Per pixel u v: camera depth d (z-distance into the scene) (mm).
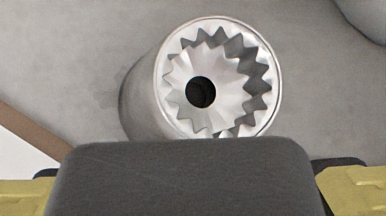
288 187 80
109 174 84
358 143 307
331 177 177
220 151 88
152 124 255
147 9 286
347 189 171
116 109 282
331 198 170
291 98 300
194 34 248
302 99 301
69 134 277
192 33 248
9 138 268
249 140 91
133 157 87
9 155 268
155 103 245
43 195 171
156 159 87
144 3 286
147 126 260
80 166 86
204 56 265
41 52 276
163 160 86
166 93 245
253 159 86
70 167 86
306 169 86
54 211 77
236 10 296
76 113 278
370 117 309
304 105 302
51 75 276
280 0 301
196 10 291
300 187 81
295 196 79
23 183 175
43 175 180
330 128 304
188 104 263
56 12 277
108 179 83
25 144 270
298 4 302
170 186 81
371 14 290
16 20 274
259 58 254
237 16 296
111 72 282
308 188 81
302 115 301
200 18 248
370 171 177
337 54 306
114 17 283
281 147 89
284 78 300
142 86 253
